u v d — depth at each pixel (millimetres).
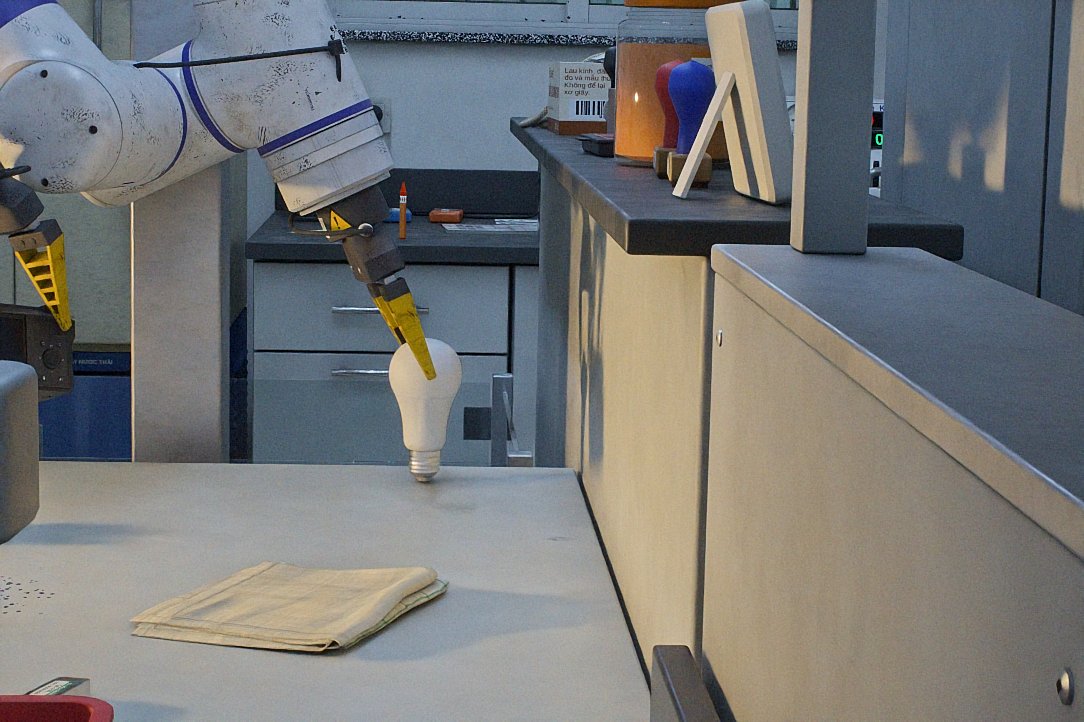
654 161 1377
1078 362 628
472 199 4448
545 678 1237
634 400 1371
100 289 3662
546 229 2422
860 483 655
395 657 1272
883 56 4466
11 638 1292
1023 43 1178
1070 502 435
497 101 4441
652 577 1247
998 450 491
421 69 4424
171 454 1909
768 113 1127
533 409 3804
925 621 567
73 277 3656
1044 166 1138
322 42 1708
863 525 650
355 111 1717
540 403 2495
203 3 1704
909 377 591
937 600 554
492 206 4452
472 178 4442
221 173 1878
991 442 498
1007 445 490
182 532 1585
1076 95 1080
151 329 1893
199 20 1724
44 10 1622
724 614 947
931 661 560
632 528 1372
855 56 942
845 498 678
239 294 4273
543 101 4446
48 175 1593
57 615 1347
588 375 1763
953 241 1041
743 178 1195
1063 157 1101
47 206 3637
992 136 1241
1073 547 432
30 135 1593
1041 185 1140
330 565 1495
